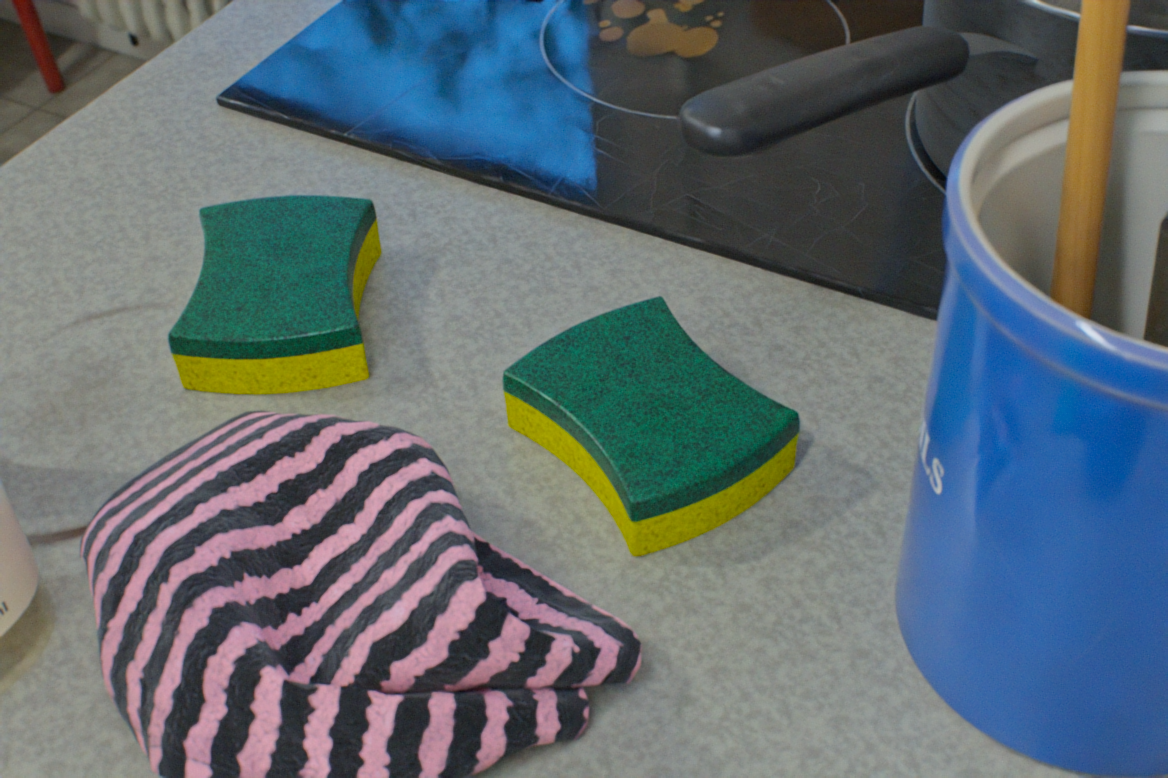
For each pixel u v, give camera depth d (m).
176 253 0.622
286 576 0.466
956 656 0.430
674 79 0.699
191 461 0.498
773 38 0.724
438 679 0.432
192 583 0.437
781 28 0.730
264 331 0.542
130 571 0.454
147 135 0.688
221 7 2.129
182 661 0.423
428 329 0.582
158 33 2.229
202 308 0.552
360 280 0.593
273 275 0.565
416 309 0.591
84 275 0.613
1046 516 0.371
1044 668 0.405
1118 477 0.351
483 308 0.590
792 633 0.470
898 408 0.543
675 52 0.717
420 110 0.686
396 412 0.548
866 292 0.584
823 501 0.510
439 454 0.532
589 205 0.629
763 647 0.466
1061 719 0.415
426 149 0.662
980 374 0.369
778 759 0.437
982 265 0.348
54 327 0.589
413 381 0.560
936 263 0.594
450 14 0.749
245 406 0.553
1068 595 0.383
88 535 0.485
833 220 0.616
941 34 0.514
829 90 0.469
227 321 0.546
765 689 0.455
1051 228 0.428
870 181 0.635
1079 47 0.384
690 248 0.615
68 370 0.570
